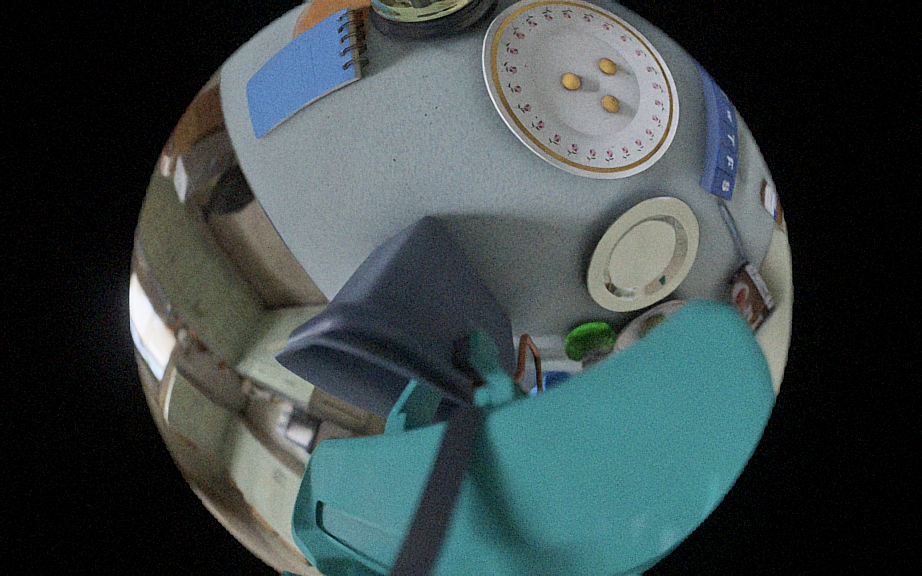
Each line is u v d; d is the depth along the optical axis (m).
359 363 0.161
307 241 0.203
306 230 0.192
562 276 0.203
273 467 0.801
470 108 0.106
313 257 0.221
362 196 0.162
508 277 0.214
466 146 0.127
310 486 0.061
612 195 0.132
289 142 0.117
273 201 0.162
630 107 0.074
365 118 0.111
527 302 0.237
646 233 0.146
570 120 0.097
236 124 0.081
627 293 0.198
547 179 0.136
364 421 1.324
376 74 0.085
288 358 0.109
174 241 0.572
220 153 0.445
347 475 0.059
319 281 0.254
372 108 0.105
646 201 0.115
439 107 0.106
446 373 0.088
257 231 1.082
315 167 0.139
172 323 0.674
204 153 0.330
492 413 0.052
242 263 1.376
